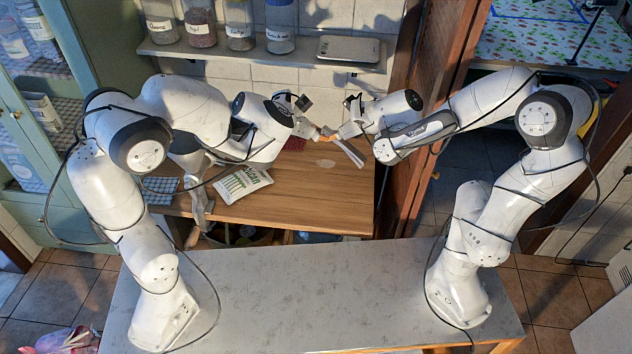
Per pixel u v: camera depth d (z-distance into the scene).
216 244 1.881
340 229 1.425
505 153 2.919
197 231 1.415
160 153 0.731
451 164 2.829
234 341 1.144
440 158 2.870
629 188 1.849
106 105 0.733
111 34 1.362
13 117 1.434
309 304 1.226
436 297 1.239
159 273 0.900
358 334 1.164
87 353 1.595
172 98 0.751
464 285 1.160
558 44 2.604
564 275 2.227
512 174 0.902
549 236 2.174
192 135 1.297
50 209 1.914
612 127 1.650
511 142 3.005
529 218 2.272
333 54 1.368
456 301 1.168
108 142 0.703
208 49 1.412
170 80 0.757
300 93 1.697
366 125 1.171
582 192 1.896
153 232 0.939
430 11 1.305
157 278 0.906
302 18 1.454
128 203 0.819
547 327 2.018
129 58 1.487
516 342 1.205
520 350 1.937
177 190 1.540
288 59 1.375
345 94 1.674
